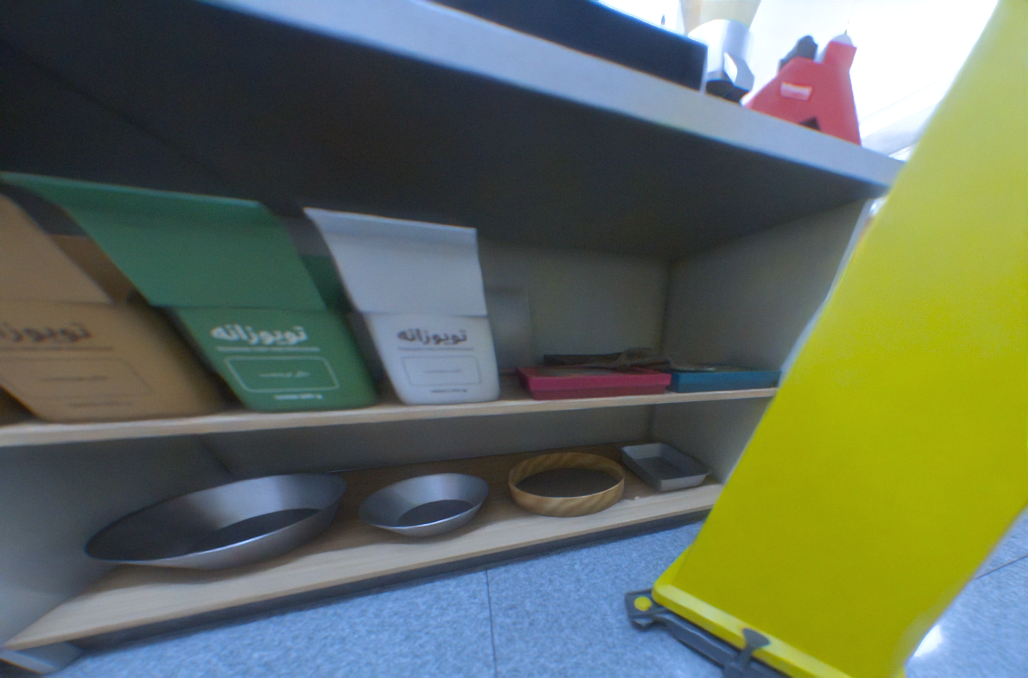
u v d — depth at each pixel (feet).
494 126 1.059
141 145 1.227
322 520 2.023
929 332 0.738
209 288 1.029
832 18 7.882
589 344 3.174
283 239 0.997
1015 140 0.584
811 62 1.270
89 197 0.811
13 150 1.287
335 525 2.231
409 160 1.291
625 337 3.261
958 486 0.807
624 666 1.602
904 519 0.902
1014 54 0.554
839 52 1.269
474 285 1.261
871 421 0.864
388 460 3.160
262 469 2.816
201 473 2.470
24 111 1.039
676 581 1.551
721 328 2.575
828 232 1.714
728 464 2.844
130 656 1.594
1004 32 0.552
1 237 0.837
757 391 2.101
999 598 2.077
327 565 1.862
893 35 8.290
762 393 2.128
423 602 1.943
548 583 2.111
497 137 1.120
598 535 2.514
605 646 1.701
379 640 1.704
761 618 1.329
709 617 1.427
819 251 1.775
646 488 2.857
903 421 0.824
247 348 1.154
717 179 1.390
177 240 0.935
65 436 1.083
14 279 0.893
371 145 1.189
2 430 1.051
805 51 1.249
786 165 1.260
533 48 0.846
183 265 0.975
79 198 0.812
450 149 1.203
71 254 1.053
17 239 0.848
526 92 0.902
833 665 1.209
